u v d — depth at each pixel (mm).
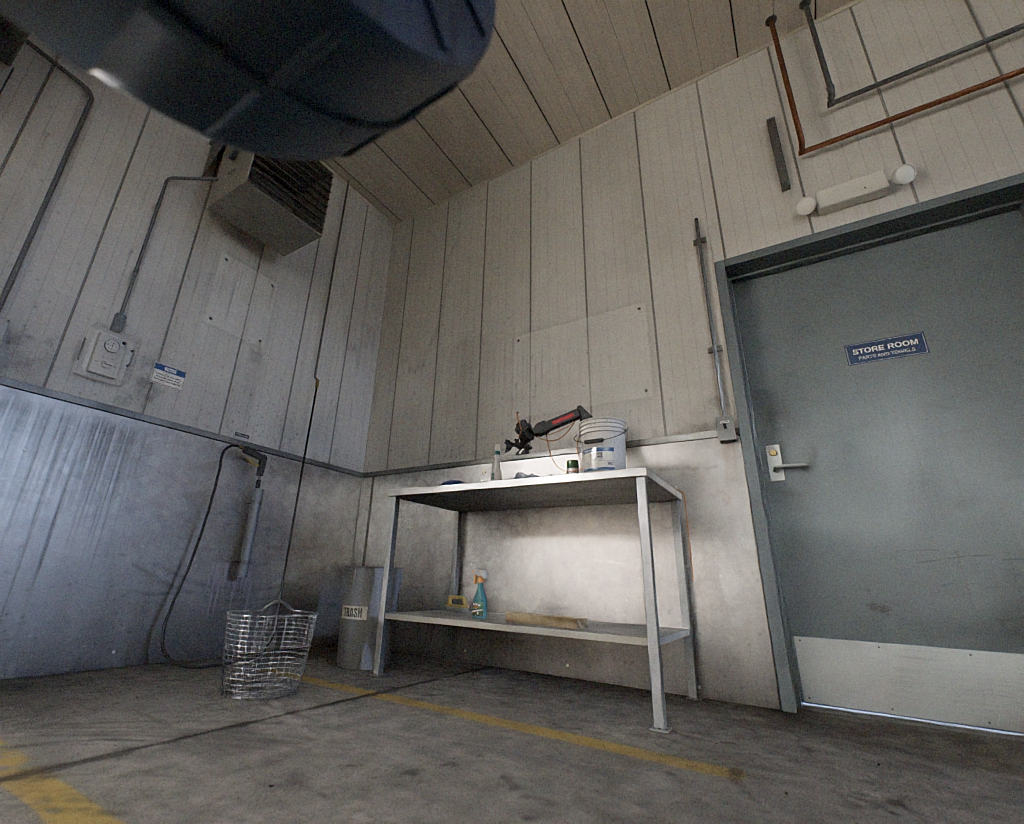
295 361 3349
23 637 1989
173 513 2542
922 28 2443
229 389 2911
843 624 2031
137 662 2307
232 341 2975
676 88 3186
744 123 2834
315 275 3624
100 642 2200
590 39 2929
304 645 3068
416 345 3838
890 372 2209
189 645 2508
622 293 2936
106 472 2320
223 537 2743
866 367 2266
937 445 2041
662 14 2786
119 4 372
